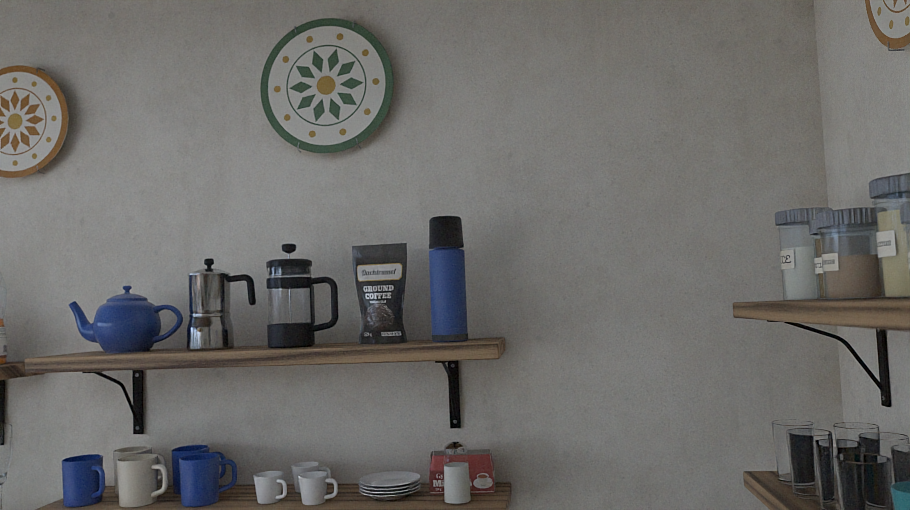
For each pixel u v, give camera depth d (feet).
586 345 5.391
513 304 5.474
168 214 5.852
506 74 5.578
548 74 5.539
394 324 5.176
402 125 5.656
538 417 5.404
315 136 5.640
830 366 5.174
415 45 5.679
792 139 5.293
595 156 5.460
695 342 5.297
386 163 5.655
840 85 4.932
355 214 5.662
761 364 5.232
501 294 5.489
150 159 5.898
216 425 5.705
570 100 5.507
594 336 5.387
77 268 5.922
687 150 5.380
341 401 5.593
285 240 5.720
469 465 5.092
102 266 5.897
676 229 5.358
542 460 5.383
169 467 5.732
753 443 5.209
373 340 5.196
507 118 5.558
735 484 5.208
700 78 5.398
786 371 5.209
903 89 4.094
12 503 5.877
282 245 5.262
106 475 5.793
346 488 5.374
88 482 5.164
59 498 5.830
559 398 5.393
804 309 3.588
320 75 5.663
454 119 5.608
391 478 5.245
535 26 5.572
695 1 5.434
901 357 4.261
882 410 4.535
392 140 5.659
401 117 5.661
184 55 5.912
